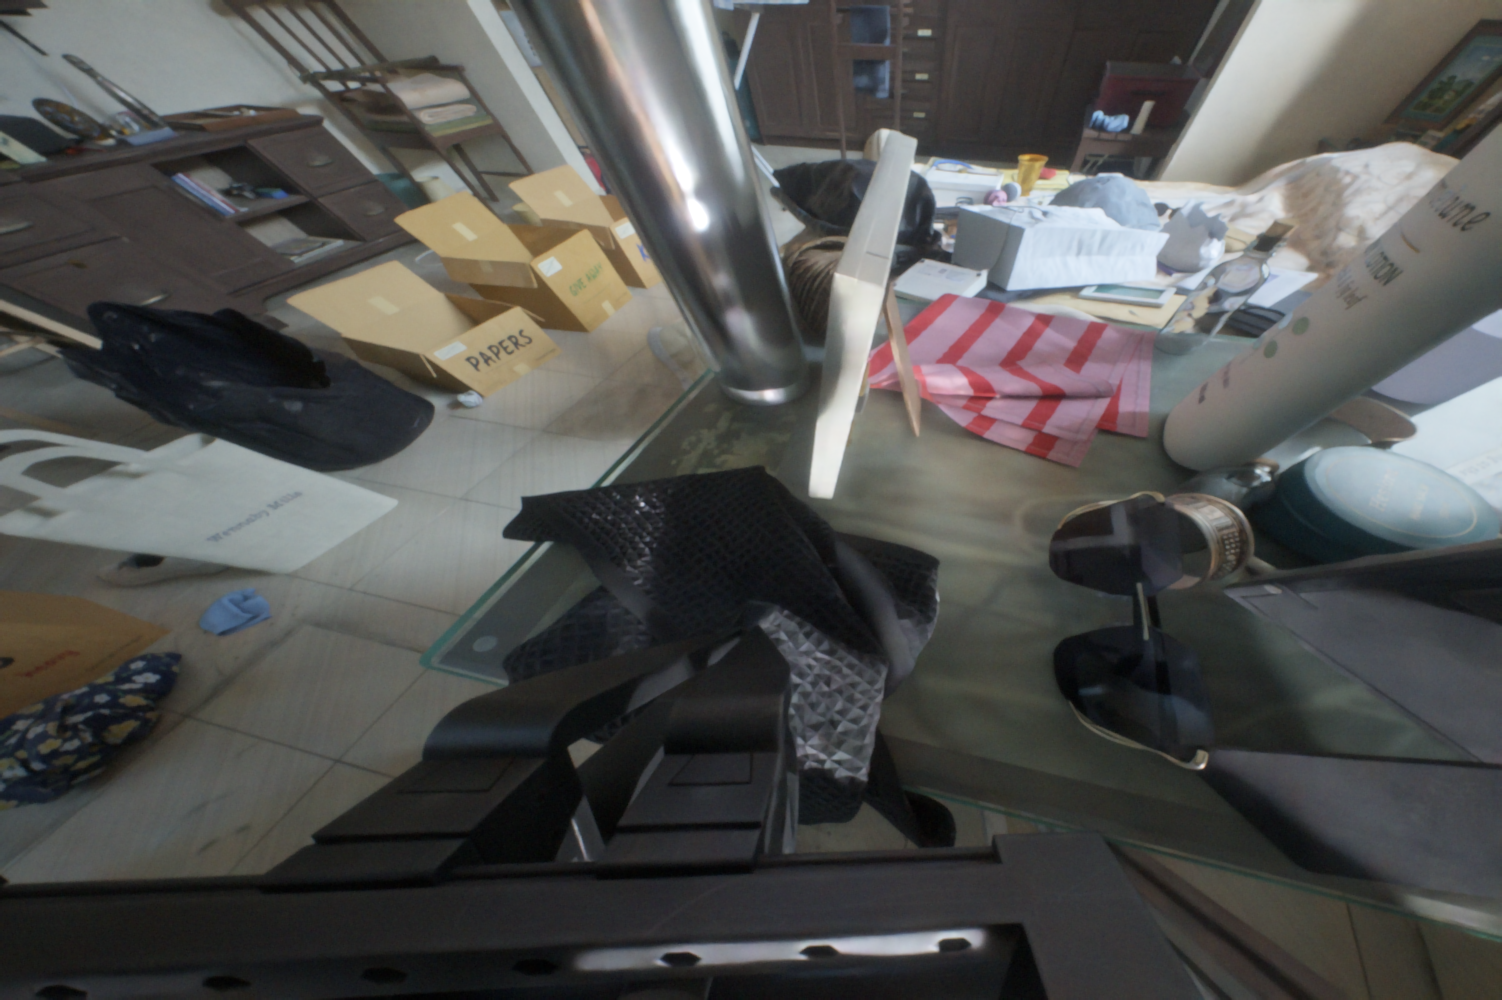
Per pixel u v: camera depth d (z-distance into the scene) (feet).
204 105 5.445
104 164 4.420
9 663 2.481
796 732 0.458
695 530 0.635
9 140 4.072
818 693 0.469
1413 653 0.441
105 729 2.410
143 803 2.386
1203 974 0.642
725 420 0.907
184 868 2.218
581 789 0.216
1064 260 2.697
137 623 2.958
